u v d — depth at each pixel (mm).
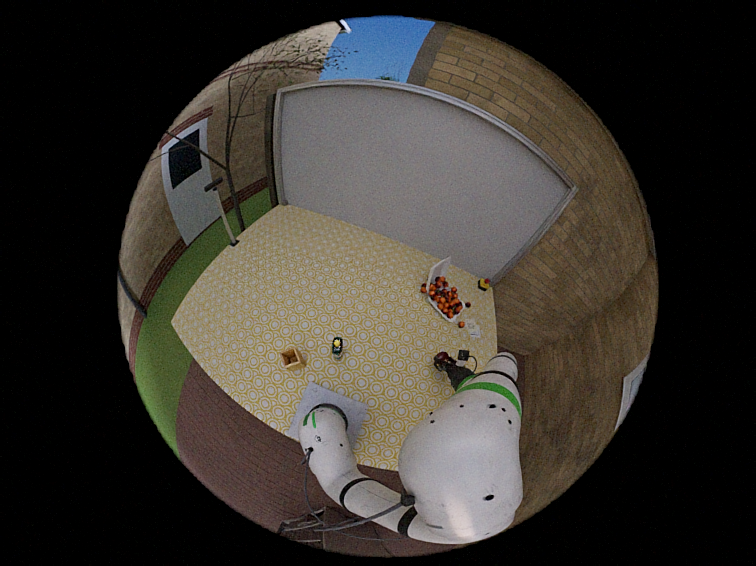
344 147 747
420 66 313
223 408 763
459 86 363
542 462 528
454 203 850
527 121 354
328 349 658
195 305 521
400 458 101
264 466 591
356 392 586
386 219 1071
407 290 945
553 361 1344
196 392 676
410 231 1090
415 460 86
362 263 977
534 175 536
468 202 816
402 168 784
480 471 59
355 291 857
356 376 624
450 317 858
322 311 749
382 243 1124
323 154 798
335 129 661
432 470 72
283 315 682
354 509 119
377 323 786
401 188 879
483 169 646
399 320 824
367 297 855
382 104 516
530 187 595
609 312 680
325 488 193
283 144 750
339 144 735
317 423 301
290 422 440
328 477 216
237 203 1597
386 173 829
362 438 478
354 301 823
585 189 396
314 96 480
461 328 886
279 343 608
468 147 588
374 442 477
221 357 469
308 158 829
